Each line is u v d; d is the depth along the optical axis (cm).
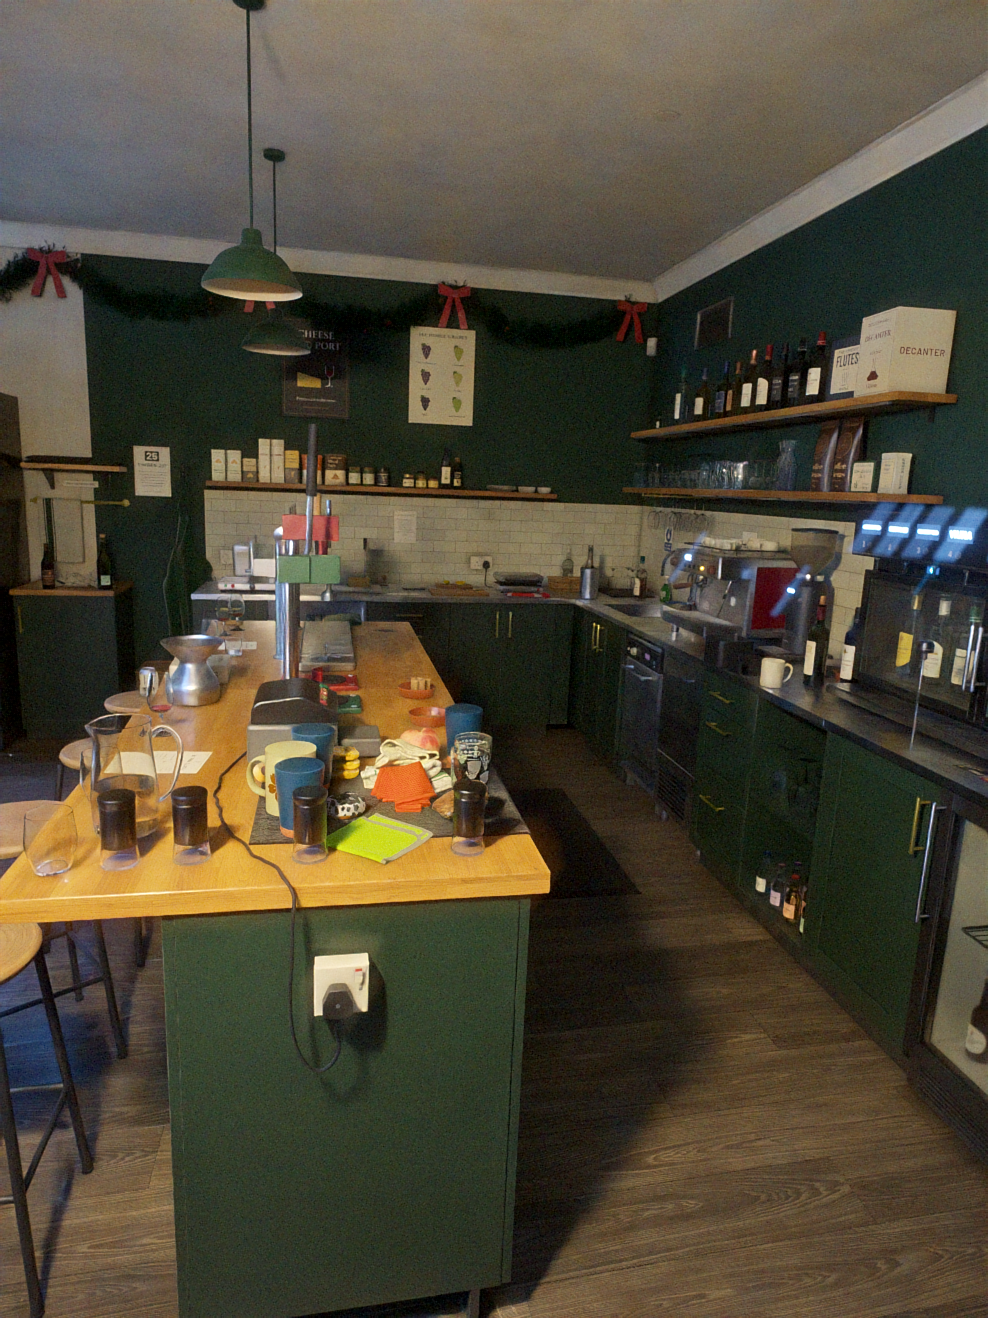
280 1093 140.6
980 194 281.5
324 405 528.0
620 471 574.8
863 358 307.3
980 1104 199.3
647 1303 165.7
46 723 490.4
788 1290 169.6
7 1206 181.7
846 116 299.7
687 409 511.3
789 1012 261.6
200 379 512.4
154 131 337.2
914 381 292.8
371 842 148.3
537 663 526.7
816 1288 170.3
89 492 513.3
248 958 134.6
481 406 548.0
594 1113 215.8
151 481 518.5
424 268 518.2
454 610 508.8
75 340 495.1
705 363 486.9
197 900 130.0
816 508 376.1
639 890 337.9
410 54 268.7
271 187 396.6
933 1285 172.0
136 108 316.6
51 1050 231.1
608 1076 229.7
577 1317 162.4
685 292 514.3
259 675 272.6
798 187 369.7
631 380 563.5
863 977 245.9
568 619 523.9
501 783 181.0
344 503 542.7
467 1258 154.8
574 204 403.3
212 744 200.6
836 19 239.6
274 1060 139.2
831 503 364.9
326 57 272.7
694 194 383.4
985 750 218.9
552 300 543.0
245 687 256.3
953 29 242.3
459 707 192.2
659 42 255.6
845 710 269.8
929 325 289.5
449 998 143.1
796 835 319.9
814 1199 192.0
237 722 219.4
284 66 279.8
